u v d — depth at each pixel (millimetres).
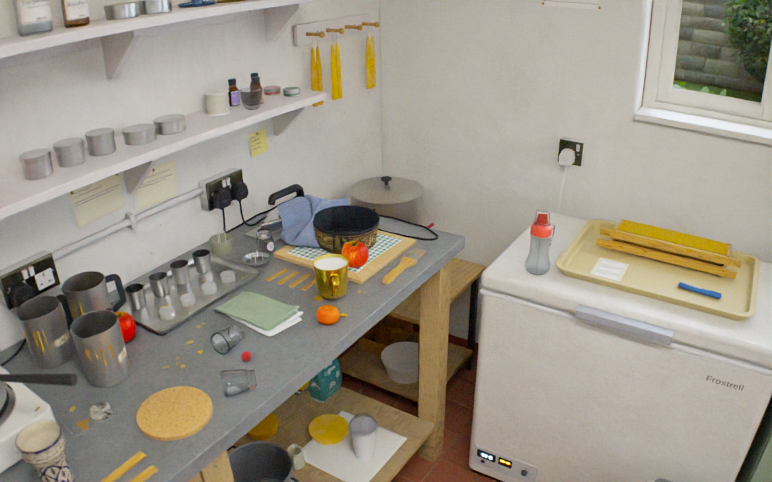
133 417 1121
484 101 2209
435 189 2482
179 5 1414
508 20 2032
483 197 2376
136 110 1493
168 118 1464
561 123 2083
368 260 1667
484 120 2240
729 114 1855
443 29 2176
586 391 1701
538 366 1759
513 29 2036
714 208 1901
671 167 1930
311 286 1572
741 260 1617
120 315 1339
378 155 2535
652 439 1639
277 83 1919
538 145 2164
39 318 1192
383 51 2350
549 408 1798
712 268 1667
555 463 1872
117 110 1443
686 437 1575
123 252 1566
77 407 1139
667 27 1867
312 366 1286
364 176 2483
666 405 1573
